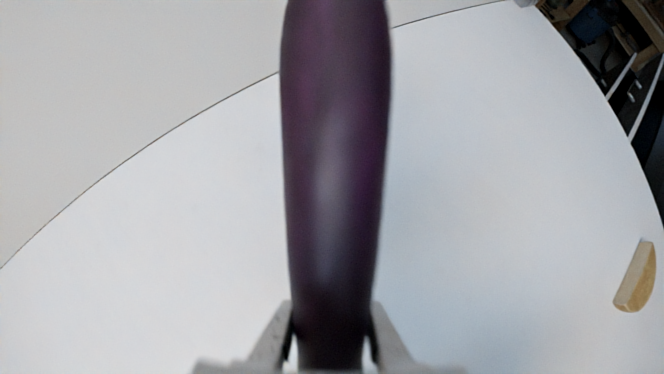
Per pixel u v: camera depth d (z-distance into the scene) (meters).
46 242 0.262
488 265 0.268
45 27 0.098
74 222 0.271
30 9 0.080
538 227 0.277
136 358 0.237
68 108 0.168
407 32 0.334
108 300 0.251
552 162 0.296
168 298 0.256
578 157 0.299
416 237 0.275
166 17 0.164
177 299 0.256
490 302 0.259
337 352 0.091
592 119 0.314
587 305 0.253
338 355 0.091
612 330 0.242
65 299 0.246
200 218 0.276
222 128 0.299
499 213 0.281
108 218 0.274
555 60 0.337
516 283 0.263
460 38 0.335
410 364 0.075
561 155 0.299
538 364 0.239
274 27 0.242
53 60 0.122
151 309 0.252
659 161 0.391
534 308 0.256
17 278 0.245
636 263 0.250
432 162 0.293
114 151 0.261
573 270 0.264
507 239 0.274
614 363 0.228
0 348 0.210
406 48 0.327
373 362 0.089
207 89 0.274
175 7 0.161
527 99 0.316
